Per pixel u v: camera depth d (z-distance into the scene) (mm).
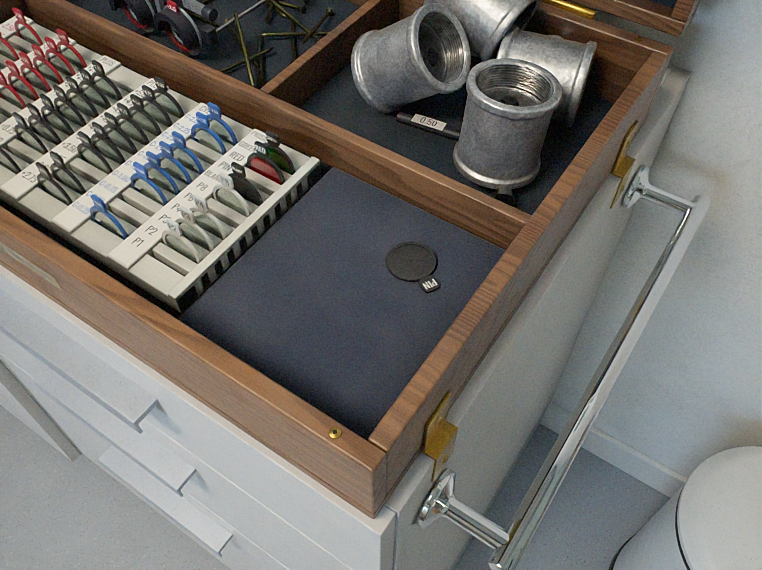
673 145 773
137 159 573
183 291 495
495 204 515
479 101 513
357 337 486
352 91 657
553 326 708
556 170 592
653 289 623
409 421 386
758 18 634
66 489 1267
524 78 552
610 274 968
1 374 956
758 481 877
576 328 993
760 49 651
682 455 1161
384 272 520
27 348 572
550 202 483
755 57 658
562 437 541
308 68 627
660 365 1038
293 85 619
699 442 1111
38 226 557
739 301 869
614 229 782
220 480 616
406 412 388
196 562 1189
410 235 542
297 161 576
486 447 700
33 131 602
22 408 1040
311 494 459
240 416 444
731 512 854
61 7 674
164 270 508
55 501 1253
